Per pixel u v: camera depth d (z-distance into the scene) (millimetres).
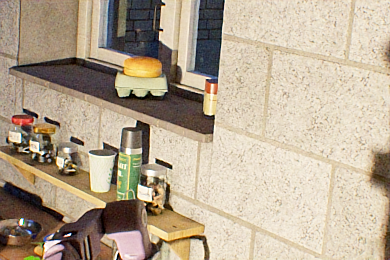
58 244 1143
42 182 2930
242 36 2151
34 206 2962
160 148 2437
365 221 1916
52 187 2885
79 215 2778
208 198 2303
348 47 1910
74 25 3108
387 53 1831
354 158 1923
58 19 3060
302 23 2001
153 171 2335
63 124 2798
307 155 2029
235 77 2184
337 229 1979
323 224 2009
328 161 1983
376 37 1849
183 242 2355
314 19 1973
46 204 2926
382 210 1879
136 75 2584
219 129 2246
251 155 2167
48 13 3029
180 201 2392
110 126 2607
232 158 2219
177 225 2305
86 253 1193
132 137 2388
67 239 1154
